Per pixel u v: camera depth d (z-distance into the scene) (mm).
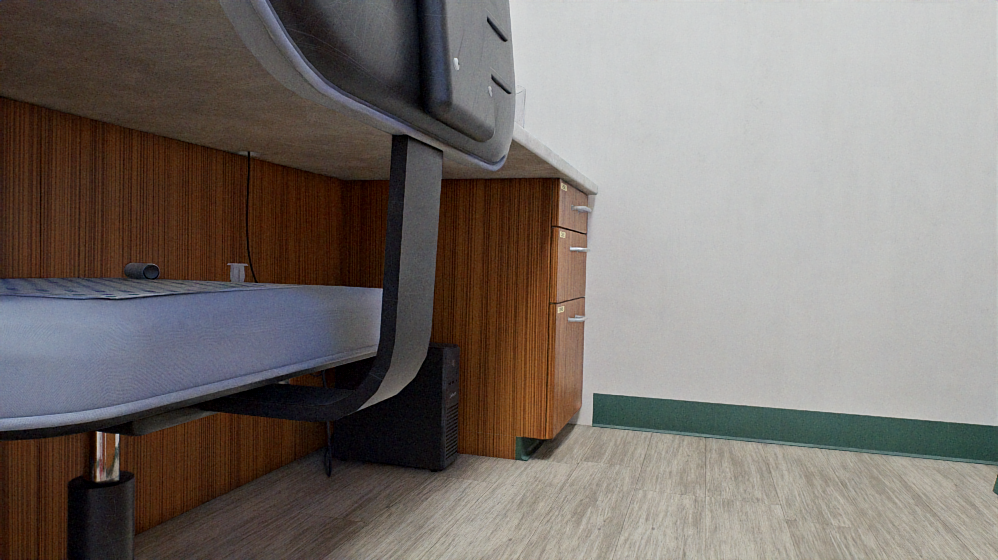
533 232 1662
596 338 2062
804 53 1874
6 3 577
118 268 1123
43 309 353
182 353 380
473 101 472
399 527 1244
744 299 1934
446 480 1517
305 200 1639
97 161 1078
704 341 1969
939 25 1777
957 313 1779
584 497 1430
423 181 488
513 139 1152
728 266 1945
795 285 1894
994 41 1742
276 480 1488
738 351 1942
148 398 358
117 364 339
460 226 1718
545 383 1661
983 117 1753
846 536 1256
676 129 1979
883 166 1823
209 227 1326
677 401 1992
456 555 1132
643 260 2015
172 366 373
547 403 1662
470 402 1720
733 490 1499
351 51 352
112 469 578
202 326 400
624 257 2031
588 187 1865
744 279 1933
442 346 1586
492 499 1403
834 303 1865
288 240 1578
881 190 1826
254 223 1457
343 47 346
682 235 1981
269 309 472
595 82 2046
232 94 882
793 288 1895
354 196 1804
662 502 1411
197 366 392
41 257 992
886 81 1816
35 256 983
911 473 1661
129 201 1140
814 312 1881
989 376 1761
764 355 1922
